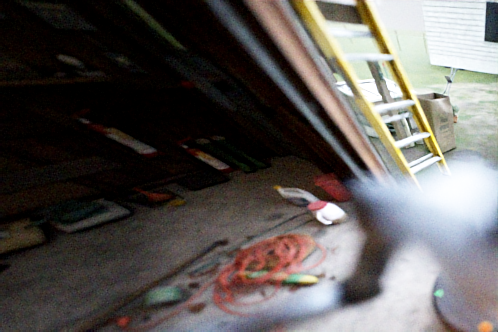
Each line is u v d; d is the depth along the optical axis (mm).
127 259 1159
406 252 1345
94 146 1364
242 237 1333
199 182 1714
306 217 1513
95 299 992
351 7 976
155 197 1493
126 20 1144
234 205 1548
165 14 861
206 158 1686
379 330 987
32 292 994
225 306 1014
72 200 1321
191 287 1067
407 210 177
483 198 199
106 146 1399
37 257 1127
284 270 1121
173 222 1382
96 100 1287
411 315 1050
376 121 1222
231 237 1327
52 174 1262
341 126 999
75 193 1398
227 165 1829
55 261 1118
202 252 1207
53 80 1050
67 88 1163
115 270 1106
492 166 2278
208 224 1392
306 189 1762
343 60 948
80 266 1108
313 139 1415
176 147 1645
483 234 152
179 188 1645
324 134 1008
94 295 1005
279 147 2053
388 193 254
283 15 660
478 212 182
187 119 1613
